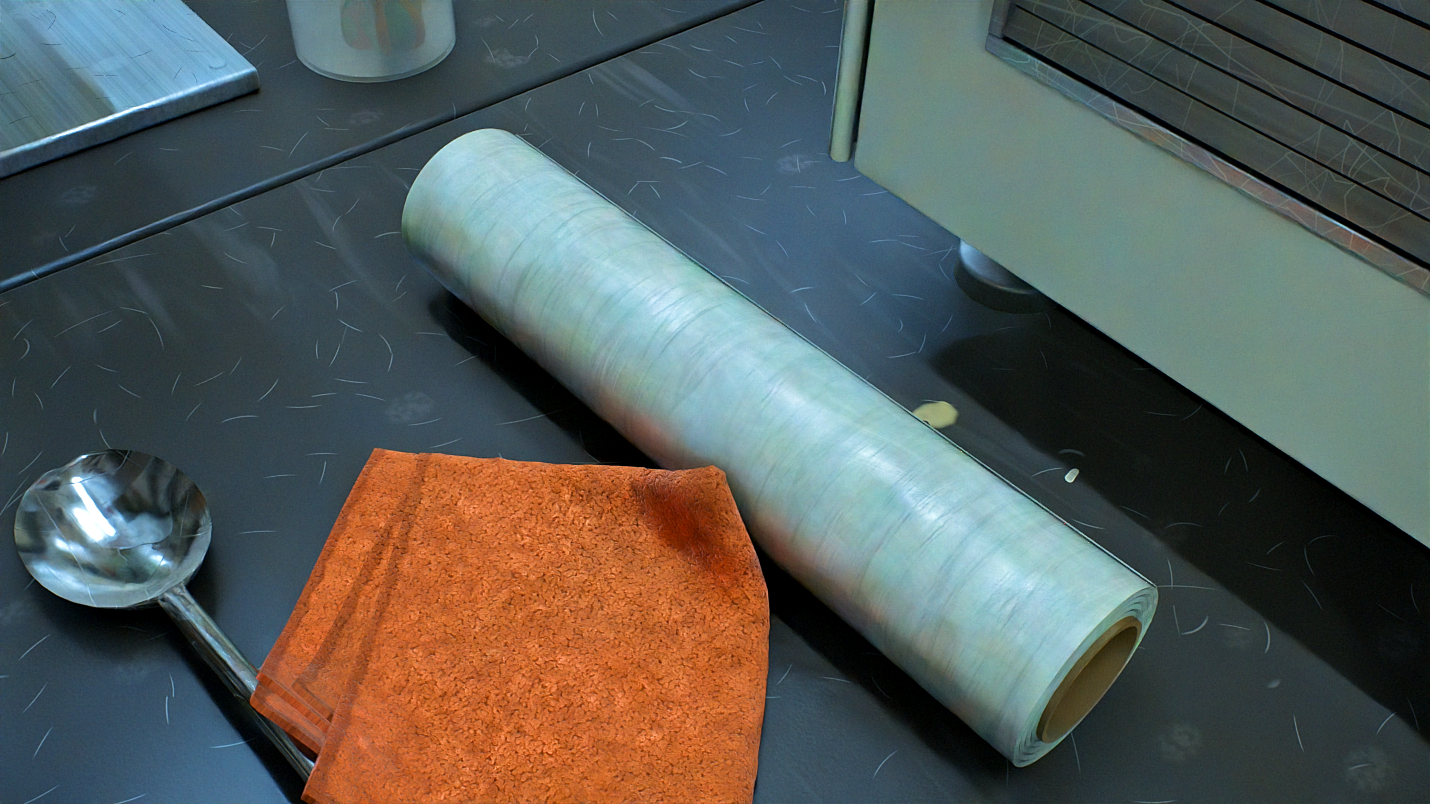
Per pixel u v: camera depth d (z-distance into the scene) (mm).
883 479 404
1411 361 364
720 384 435
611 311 461
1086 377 529
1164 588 457
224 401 508
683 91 668
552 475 467
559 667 418
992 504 396
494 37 700
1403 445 377
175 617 414
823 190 612
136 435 494
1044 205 443
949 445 421
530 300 481
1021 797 400
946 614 384
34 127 611
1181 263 410
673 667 419
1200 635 443
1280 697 427
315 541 462
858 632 417
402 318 544
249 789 396
